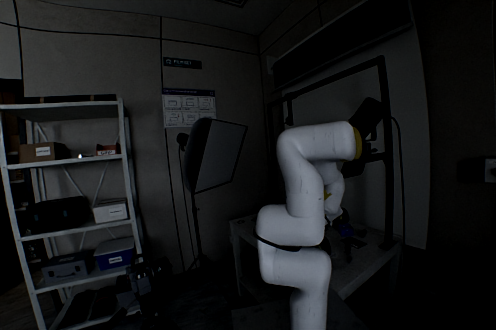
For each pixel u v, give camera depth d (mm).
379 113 697
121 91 1645
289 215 397
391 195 907
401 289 1171
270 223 403
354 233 1145
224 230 2221
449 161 905
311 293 385
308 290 389
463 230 856
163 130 1861
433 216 996
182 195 1971
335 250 979
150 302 550
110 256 1314
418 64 921
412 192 1039
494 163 642
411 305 1103
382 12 959
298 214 384
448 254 921
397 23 904
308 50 1513
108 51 1557
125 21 1609
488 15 680
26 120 1239
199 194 2064
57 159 1159
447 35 815
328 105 1522
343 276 758
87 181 1519
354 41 1156
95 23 1470
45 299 1463
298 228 382
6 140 1834
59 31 1320
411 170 1036
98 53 1513
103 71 1550
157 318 591
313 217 377
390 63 1058
